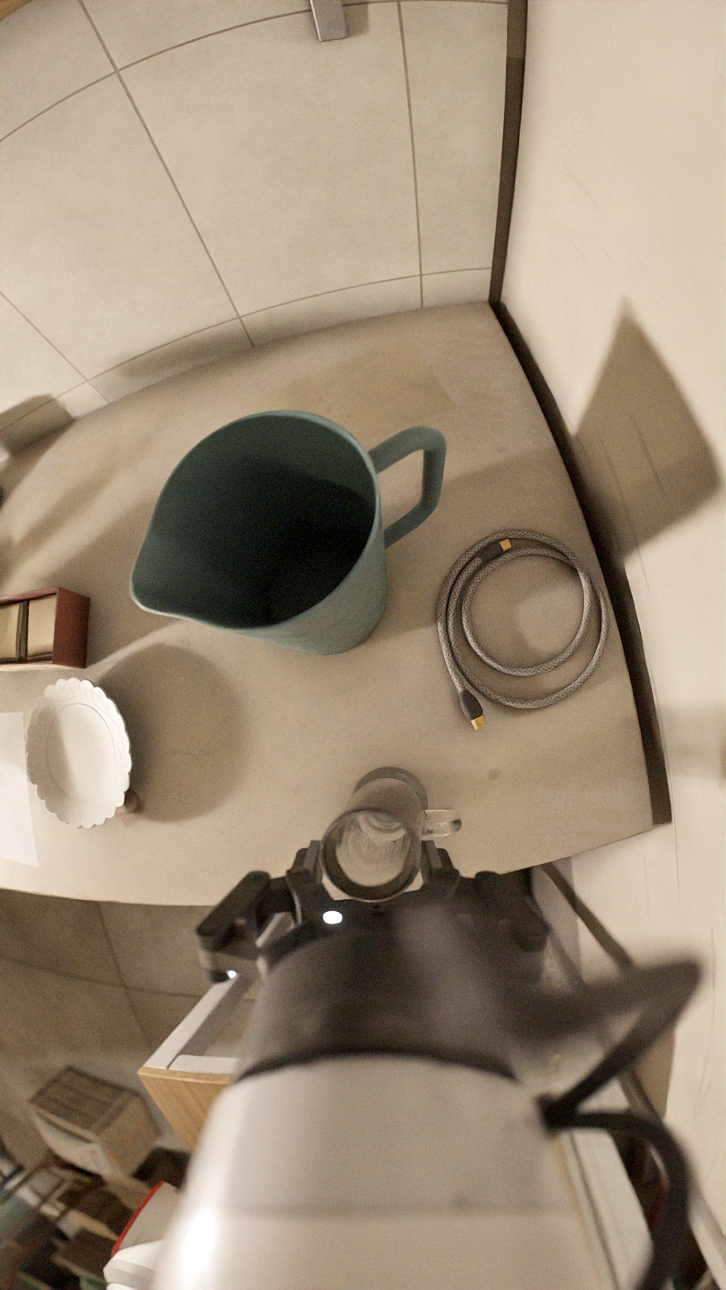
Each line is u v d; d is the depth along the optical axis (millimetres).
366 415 405
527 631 354
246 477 271
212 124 173
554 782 331
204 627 387
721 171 86
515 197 279
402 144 220
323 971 95
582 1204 407
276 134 196
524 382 393
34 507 445
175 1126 269
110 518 423
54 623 354
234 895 167
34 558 431
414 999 83
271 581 381
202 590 276
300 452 258
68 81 88
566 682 343
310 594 376
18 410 403
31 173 150
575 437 374
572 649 340
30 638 368
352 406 409
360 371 416
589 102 122
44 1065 1075
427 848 222
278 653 375
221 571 296
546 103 154
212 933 137
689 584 257
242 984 523
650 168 125
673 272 162
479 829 332
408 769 347
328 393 415
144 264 290
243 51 114
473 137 212
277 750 361
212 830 356
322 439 237
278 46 115
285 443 249
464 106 181
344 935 111
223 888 346
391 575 375
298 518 342
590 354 293
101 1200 690
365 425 403
